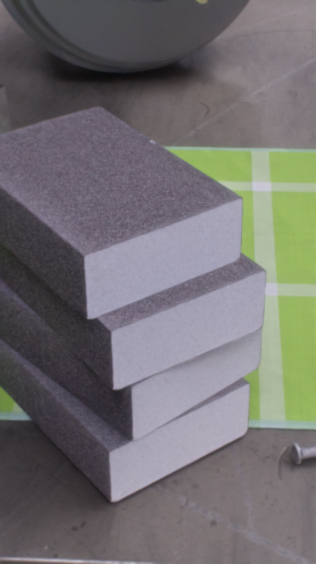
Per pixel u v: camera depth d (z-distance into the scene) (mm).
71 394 436
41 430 461
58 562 401
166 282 398
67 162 424
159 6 725
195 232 394
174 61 788
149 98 745
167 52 756
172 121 714
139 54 748
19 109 731
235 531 413
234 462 444
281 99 742
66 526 415
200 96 747
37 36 738
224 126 707
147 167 420
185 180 411
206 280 404
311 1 907
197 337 406
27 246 405
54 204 396
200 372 422
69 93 753
